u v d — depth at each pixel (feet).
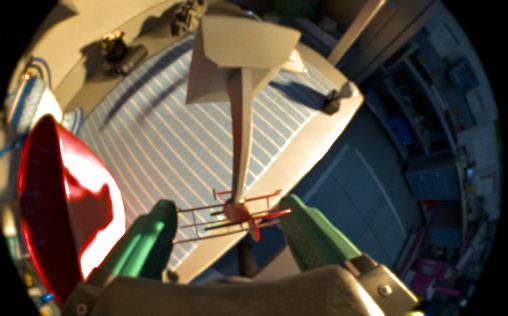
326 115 0.926
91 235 0.275
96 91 0.768
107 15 0.460
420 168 3.552
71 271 0.331
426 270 2.439
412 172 3.890
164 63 0.858
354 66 2.035
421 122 3.226
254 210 0.781
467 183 1.885
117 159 0.726
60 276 0.242
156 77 0.793
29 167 0.231
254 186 0.800
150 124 0.775
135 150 0.750
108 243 0.365
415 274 2.636
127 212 0.690
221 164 0.796
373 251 3.947
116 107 0.764
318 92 0.947
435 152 2.707
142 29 0.853
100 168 0.450
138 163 0.742
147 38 0.895
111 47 0.603
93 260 0.254
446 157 2.399
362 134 4.563
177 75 0.848
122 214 0.550
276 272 0.686
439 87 2.040
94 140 0.716
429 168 3.083
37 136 0.243
